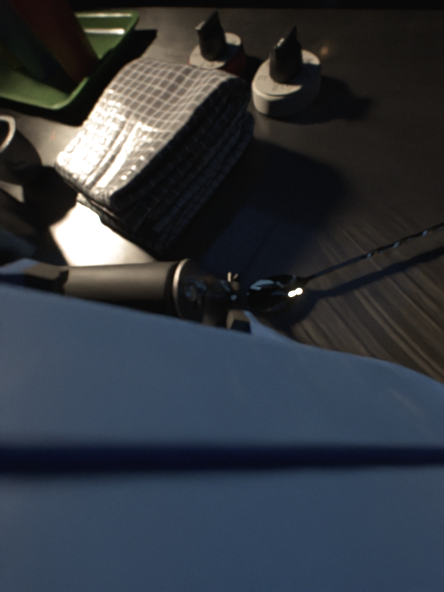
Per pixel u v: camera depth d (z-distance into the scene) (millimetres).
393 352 171
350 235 205
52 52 361
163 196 211
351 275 195
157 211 215
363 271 194
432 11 258
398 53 252
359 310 185
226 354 53
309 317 193
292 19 314
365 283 190
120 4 2282
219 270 228
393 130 226
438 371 161
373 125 233
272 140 260
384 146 223
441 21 251
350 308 188
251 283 215
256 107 275
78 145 244
